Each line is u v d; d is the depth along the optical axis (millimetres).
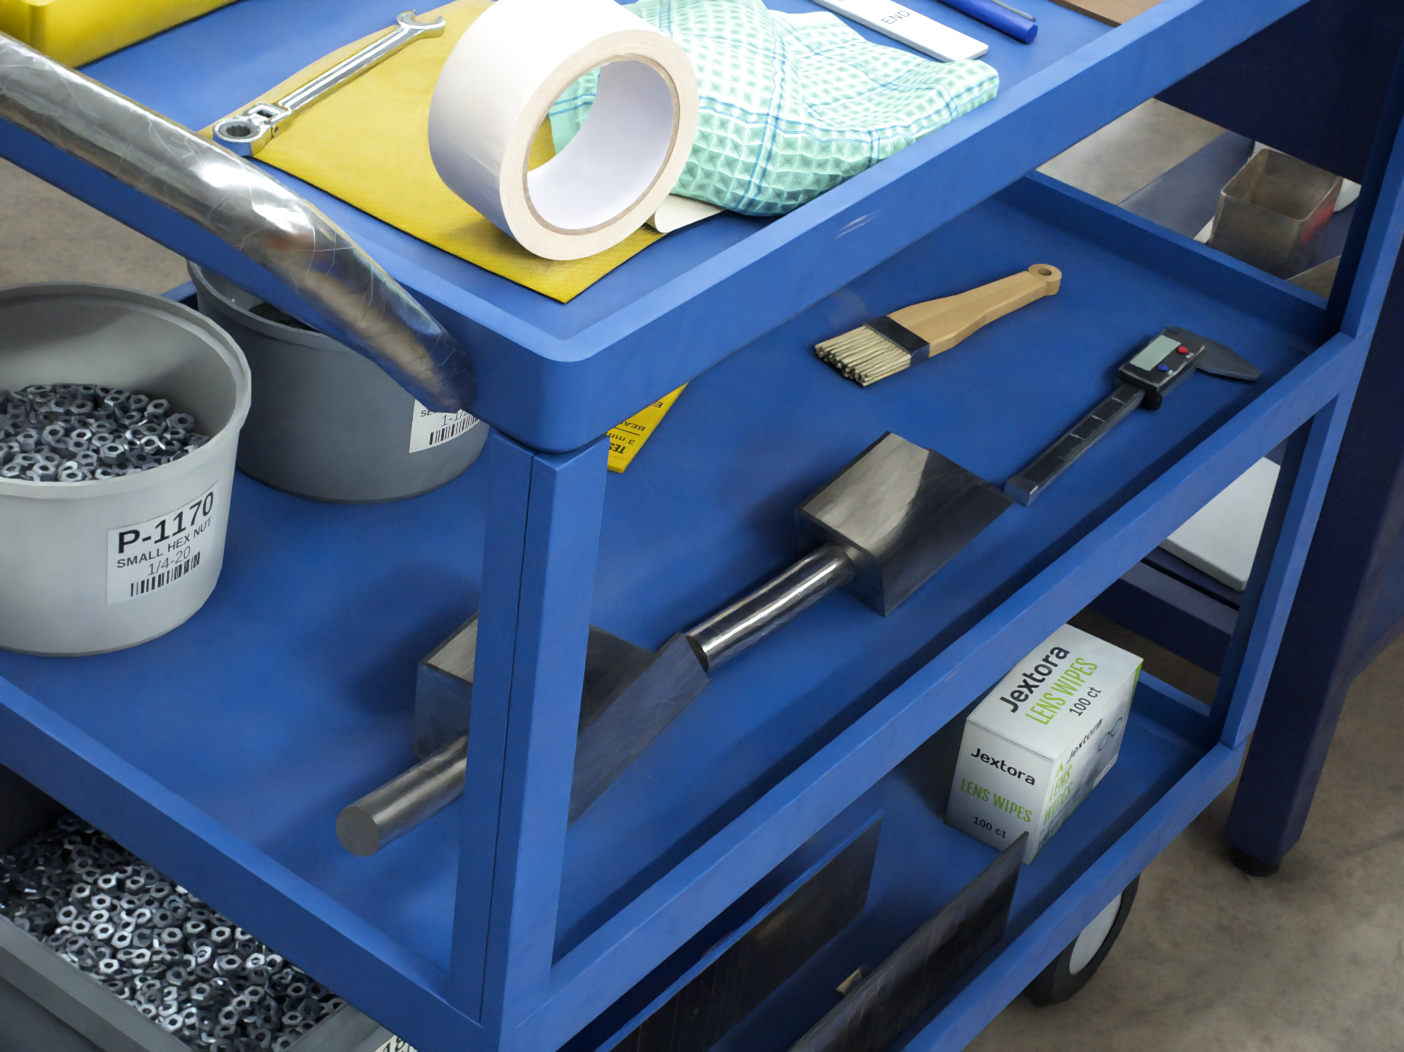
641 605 1388
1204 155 2587
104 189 1027
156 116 852
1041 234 1746
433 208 1043
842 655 1374
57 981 1380
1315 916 2031
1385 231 1582
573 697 1021
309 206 845
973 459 1529
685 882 1185
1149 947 1984
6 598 1280
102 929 1509
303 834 1226
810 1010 1618
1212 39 1239
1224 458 1521
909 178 1055
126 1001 1471
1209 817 2108
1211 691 2236
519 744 1013
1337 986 1974
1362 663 1991
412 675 1323
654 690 1279
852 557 1390
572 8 980
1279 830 2018
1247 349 1659
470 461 1462
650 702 1280
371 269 870
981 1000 1601
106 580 1279
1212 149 2599
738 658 1362
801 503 1406
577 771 1232
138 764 1251
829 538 1396
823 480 1496
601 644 1354
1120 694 1768
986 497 1421
